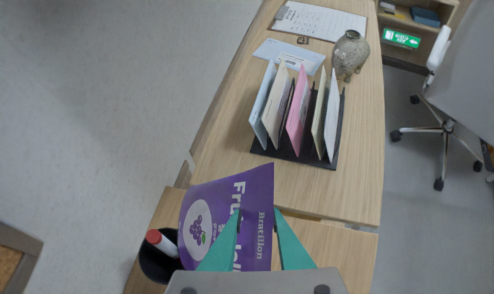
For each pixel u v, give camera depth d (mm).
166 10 371
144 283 404
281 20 885
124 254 394
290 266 140
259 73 758
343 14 899
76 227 283
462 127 1643
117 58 301
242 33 741
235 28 677
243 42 748
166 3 365
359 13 910
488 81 850
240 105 702
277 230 189
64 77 229
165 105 441
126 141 359
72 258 277
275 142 608
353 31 623
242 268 217
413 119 1709
